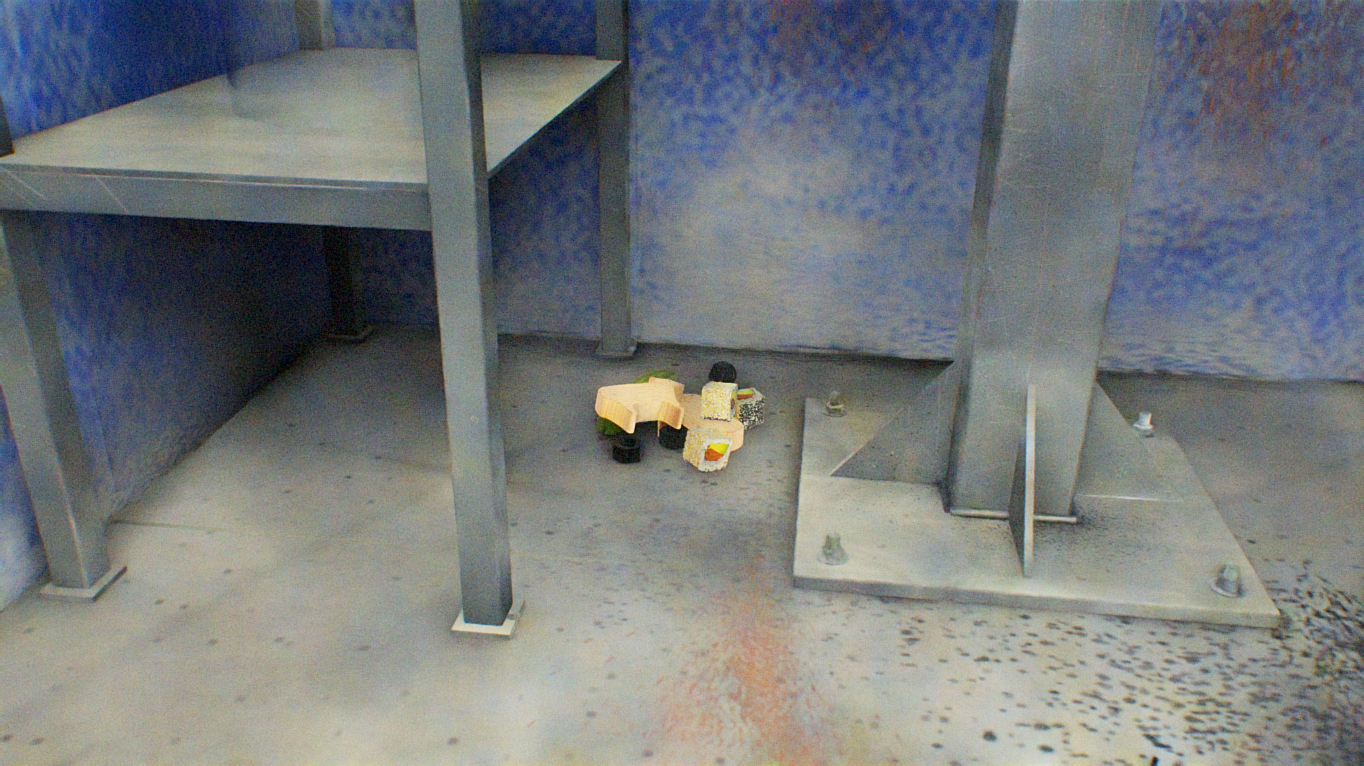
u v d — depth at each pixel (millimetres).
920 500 1125
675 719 850
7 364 894
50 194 830
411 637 936
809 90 1375
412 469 1201
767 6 1341
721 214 1453
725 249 1471
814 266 1466
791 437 1283
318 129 950
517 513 1121
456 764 803
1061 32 914
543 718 849
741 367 1465
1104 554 1039
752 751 820
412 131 949
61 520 951
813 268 1467
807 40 1351
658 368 1458
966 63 1340
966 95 1355
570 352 1503
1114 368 1468
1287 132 1327
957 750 824
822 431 1263
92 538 978
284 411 1325
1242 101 1319
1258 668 916
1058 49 919
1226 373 1457
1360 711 868
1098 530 1078
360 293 1524
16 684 875
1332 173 1339
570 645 930
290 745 818
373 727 837
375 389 1386
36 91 955
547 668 902
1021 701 874
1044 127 945
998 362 1036
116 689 871
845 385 1418
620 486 1174
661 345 1530
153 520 1099
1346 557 1070
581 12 1371
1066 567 1018
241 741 821
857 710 862
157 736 825
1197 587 992
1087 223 974
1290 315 1415
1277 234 1376
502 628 940
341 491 1156
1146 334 1448
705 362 1479
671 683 888
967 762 813
